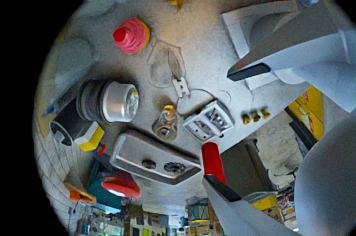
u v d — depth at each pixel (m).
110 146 0.347
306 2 0.119
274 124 1.693
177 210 4.965
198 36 0.190
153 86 0.244
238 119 0.342
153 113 0.290
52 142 0.242
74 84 0.182
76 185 0.513
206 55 0.218
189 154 0.422
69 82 0.172
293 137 2.029
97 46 0.152
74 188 0.455
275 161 2.570
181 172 0.482
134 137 0.283
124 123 0.295
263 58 0.051
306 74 0.114
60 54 0.115
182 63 0.222
